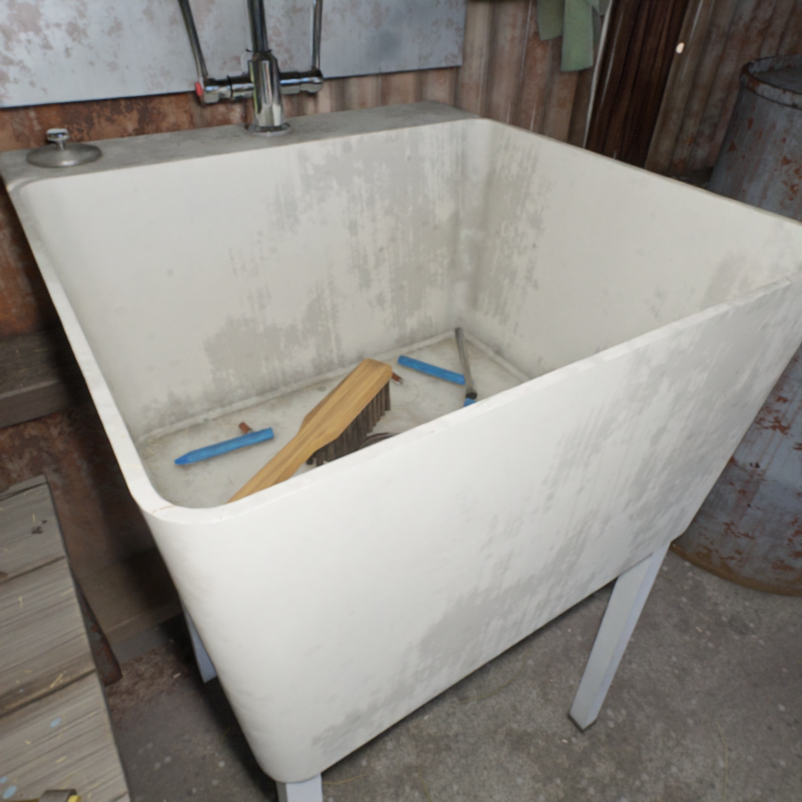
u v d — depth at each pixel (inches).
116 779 21.24
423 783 37.18
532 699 41.51
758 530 45.85
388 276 32.85
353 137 27.94
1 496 31.45
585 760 38.56
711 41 53.95
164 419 29.55
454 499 13.51
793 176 34.93
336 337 32.89
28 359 32.68
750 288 22.22
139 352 27.25
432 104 33.20
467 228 34.01
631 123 46.73
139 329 26.75
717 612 47.21
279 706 14.78
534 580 19.56
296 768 17.79
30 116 30.18
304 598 12.42
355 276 31.67
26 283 34.01
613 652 33.50
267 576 11.26
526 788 37.22
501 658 43.78
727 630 46.01
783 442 41.51
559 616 46.58
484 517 14.87
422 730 39.74
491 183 32.04
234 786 36.95
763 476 43.11
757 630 46.08
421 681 19.16
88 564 46.75
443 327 37.00
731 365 18.13
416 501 12.65
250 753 38.42
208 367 29.51
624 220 25.87
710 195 22.53
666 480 21.10
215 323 28.60
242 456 28.52
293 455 24.88
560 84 47.31
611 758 38.69
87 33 24.19
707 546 49.19
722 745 39.49
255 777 37.36
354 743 19.04
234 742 38.92
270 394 32.16
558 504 16.99
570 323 30.05
